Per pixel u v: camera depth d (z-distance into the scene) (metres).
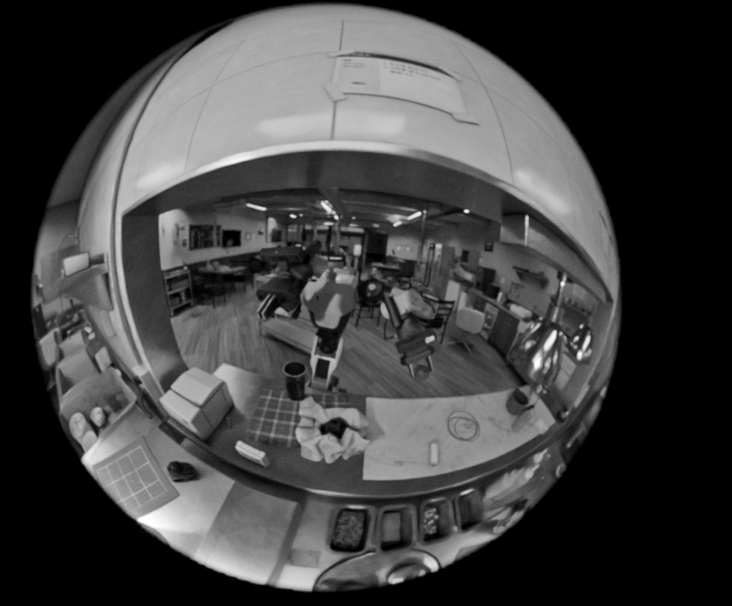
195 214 3.508
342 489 0.262
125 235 0.220
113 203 0.180
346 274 0.961
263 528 0.094
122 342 0.374
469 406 0.471
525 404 0.322
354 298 0.861
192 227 3.519
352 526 0.180
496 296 2.767
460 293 4.108
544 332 0.155
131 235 0.239
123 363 0.482
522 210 0.111
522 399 0.358
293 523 0.129
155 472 0.105
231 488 0.158
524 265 2.081
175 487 0.103
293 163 0.155
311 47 0.064
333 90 0.098
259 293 0.440
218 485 0.154
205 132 0.129
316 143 0.122
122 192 0.179
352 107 0.106
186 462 0.160
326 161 0.149
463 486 0.238
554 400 0.254
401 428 0.442
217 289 3.646
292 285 0.428
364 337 2.950
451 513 0.127
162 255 2.801
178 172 0.151
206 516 0.077
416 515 0.167
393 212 5.313
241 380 0.608
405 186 0.191
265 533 0.085
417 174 0.145
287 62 0.081
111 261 0.226
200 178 0.159
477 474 0.200
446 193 0.174
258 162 0.145
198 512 0.077
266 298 0.414
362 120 0.110
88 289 0.209
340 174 0.184
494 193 0.115
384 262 9.275
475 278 3.488
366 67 0.077
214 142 0.134
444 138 0.100
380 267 5.634
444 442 0.356
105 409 0.244
